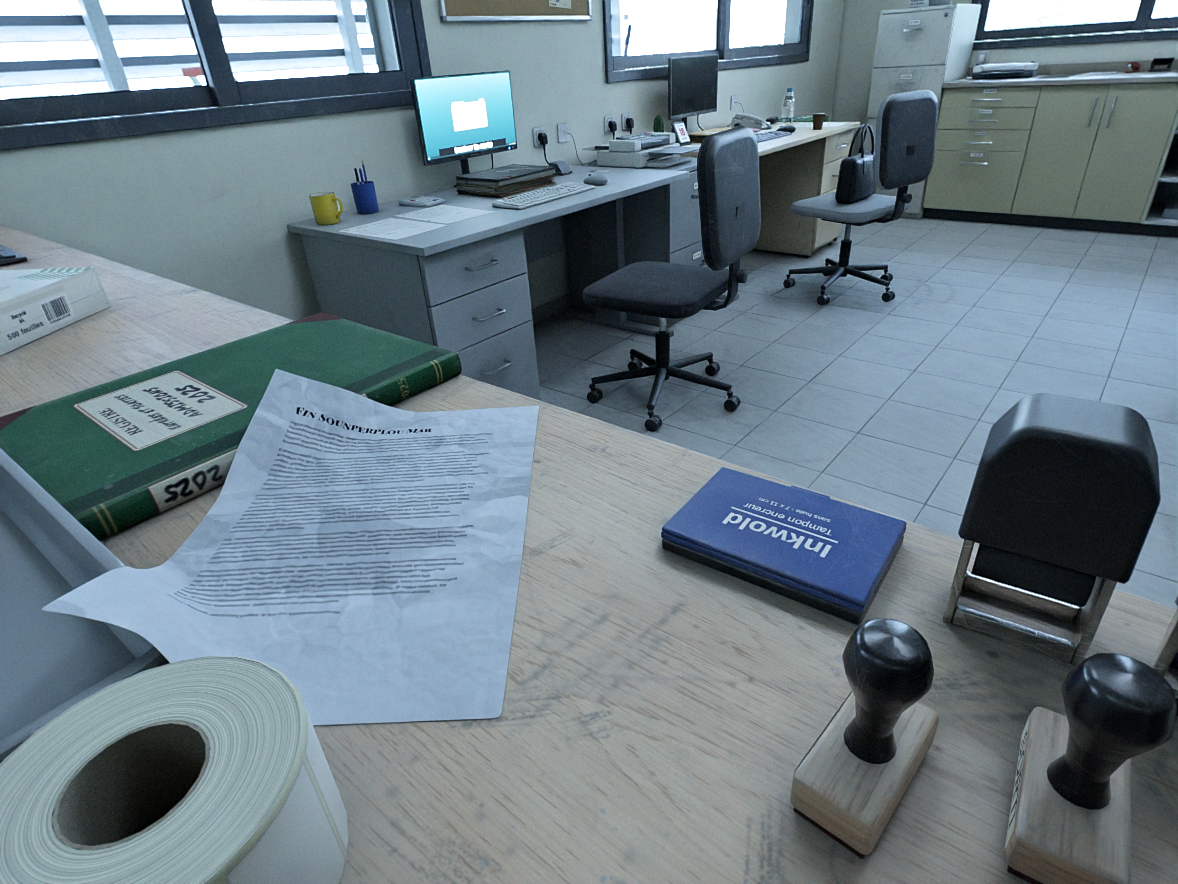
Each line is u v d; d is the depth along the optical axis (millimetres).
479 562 378
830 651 308
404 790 261
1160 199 4448
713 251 2047
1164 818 235
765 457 2190
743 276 2219
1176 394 2389
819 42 5005
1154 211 4282
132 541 417
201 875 179
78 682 316
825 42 5079
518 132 3022
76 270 838
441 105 2531
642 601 344
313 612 351
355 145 2451
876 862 228
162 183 2018
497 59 2827
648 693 294
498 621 337
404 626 338
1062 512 264
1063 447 253
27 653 334
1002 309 3217
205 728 220
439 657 319
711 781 257
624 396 2646
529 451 482
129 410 535
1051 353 2752
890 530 356
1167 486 1923
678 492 427
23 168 1767
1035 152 4300
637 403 2586
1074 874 206
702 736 274
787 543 352
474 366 2200
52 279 804
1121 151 4037
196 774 236
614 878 229
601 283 2396
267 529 418
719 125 4270
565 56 3114
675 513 408
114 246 1968
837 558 339
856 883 223
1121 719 194
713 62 3808
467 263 2060
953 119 4504
